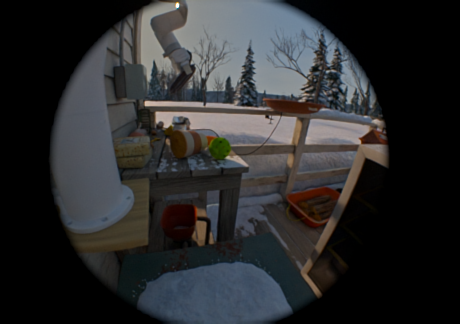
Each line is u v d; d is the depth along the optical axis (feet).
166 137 2.595
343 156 6.533
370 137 4.109
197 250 1.286
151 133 2.471
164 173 1.297
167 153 1.727
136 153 1.304
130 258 1.141
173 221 2.560
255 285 0.937
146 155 1.419
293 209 4.507
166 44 1.800
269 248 1.332
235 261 1.205
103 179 0.623
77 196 0.552
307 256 3.144
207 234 2.487
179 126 1.979
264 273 1.076
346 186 1.912
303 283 1.009
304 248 3.356
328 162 6.129
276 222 4.187
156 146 1.950
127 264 1.086
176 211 2.574
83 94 0.475
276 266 1.163
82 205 0.574
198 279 0.977
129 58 2.362
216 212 4.471
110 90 1.715
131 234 0.616
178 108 3.077
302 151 4.507
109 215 0.661
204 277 0.994
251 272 1.068
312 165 5.814
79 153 0.516
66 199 0.545
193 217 2.576
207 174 1.411
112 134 1.845
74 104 0.456
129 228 0.645
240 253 1.279
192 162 1.519
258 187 5.130
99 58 0.495
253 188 5.085
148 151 1.344
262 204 4.915
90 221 0.608
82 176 0.544
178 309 0.764
